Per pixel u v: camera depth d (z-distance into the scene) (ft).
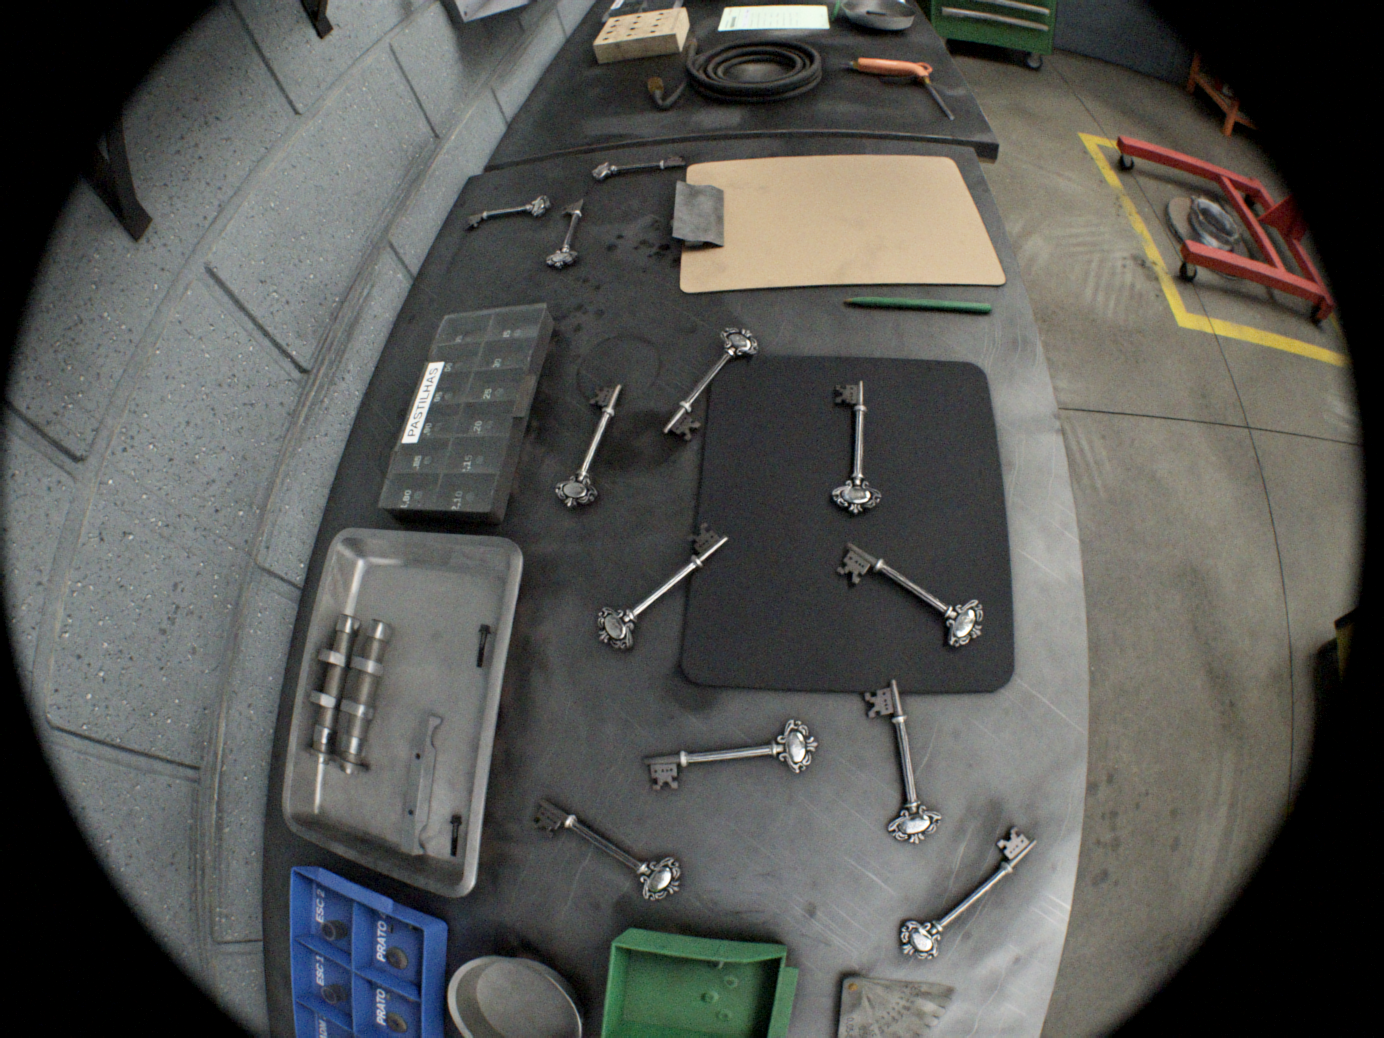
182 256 1.161
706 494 1.620
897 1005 0.984
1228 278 4.890
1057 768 1.167
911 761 1.261
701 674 1.427
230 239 1.330
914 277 1.818
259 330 1.537
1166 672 3.571
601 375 1.868
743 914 1.176
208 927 1.060
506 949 1.203
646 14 3.066
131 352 1.047
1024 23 6.261
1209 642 3.544
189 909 1.009
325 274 1.790
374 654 1.531
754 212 2.062
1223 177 5.036
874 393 1.658
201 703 1.289
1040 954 0.961
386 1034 1.069
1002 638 1.320
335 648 1.551
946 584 1.404
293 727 1.431
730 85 2.478
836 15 2.977
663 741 1.389
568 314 2.008
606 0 3.730
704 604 1.498
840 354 1.749
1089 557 4.115
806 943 1.117
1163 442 4.337
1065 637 1.295
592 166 2.392
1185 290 4.942
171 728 1.156
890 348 1.730
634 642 1.504
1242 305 4.716
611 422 1.787
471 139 2.577
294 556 1.750
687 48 2.973
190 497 1.305
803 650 1.408
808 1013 1.028
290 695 1.601
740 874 1.221
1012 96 6.851
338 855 1.360
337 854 1.362
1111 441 4.458
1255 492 3.899
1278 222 4.390
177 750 1.161
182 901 0.994
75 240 0.770
